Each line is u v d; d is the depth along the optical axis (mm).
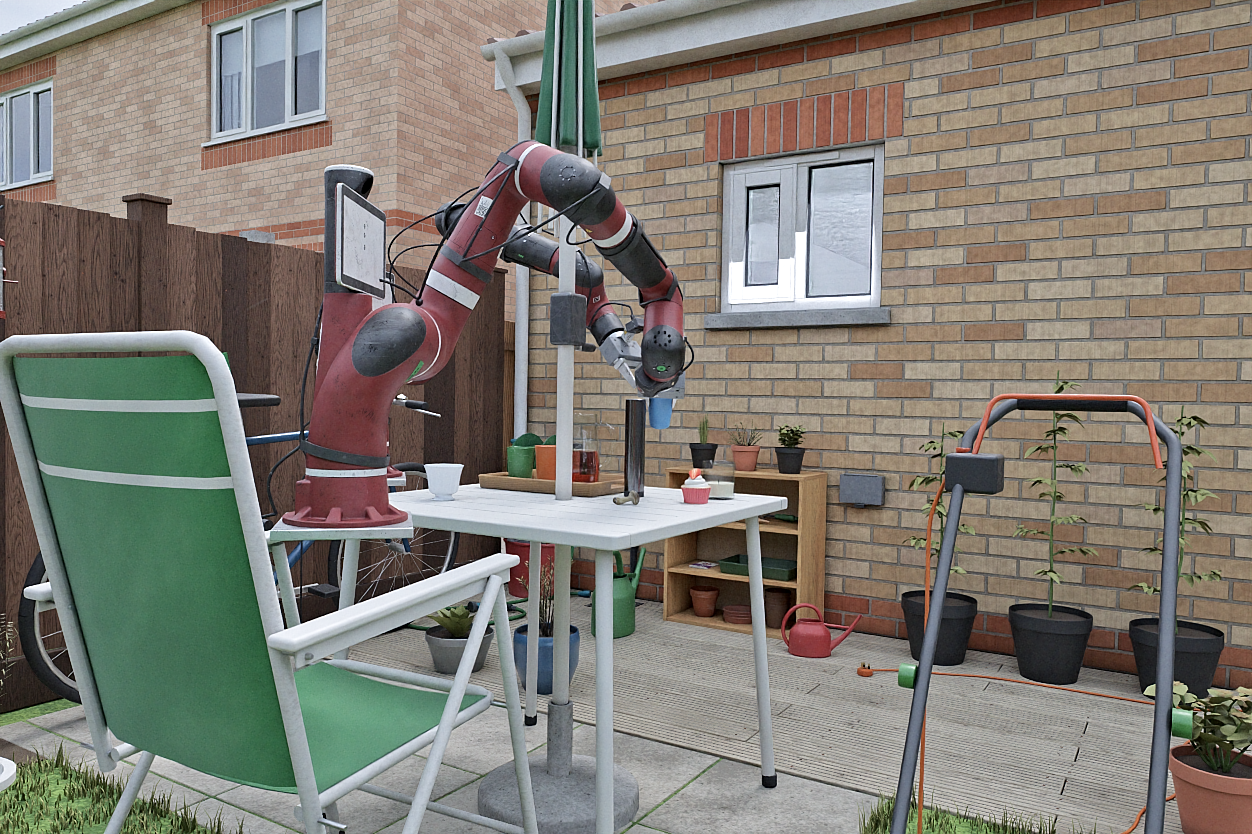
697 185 4154
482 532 1739
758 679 2246
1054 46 3366
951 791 2253
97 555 1286
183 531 1180
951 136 3564
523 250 2313
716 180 4107
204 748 1286
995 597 3504
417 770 2322
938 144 3590
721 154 4088
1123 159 3253
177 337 1089
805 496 3617
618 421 4400
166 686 1288
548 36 2066
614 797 2067
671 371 1956
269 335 3419
